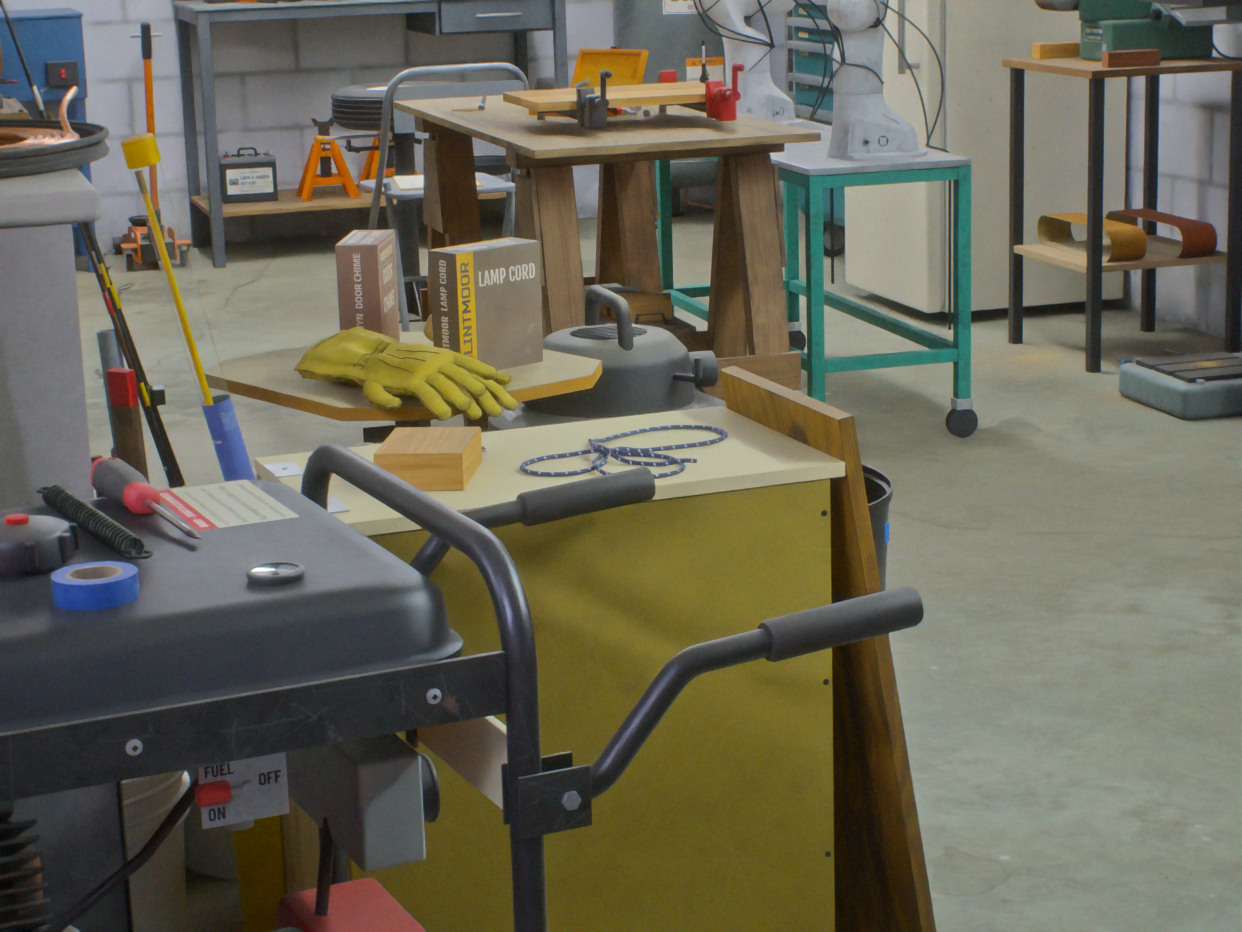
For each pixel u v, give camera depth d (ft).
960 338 17.974
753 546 8.119
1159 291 22.713
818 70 25.900
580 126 17.152
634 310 17.691
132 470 6.733
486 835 7.980
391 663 5.843
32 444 9.084
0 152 9.367
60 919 5.952
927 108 22.174
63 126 10.286
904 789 8.527
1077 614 13.780
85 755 5.487
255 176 28.274
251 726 5.645
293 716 5.685
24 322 8.981
